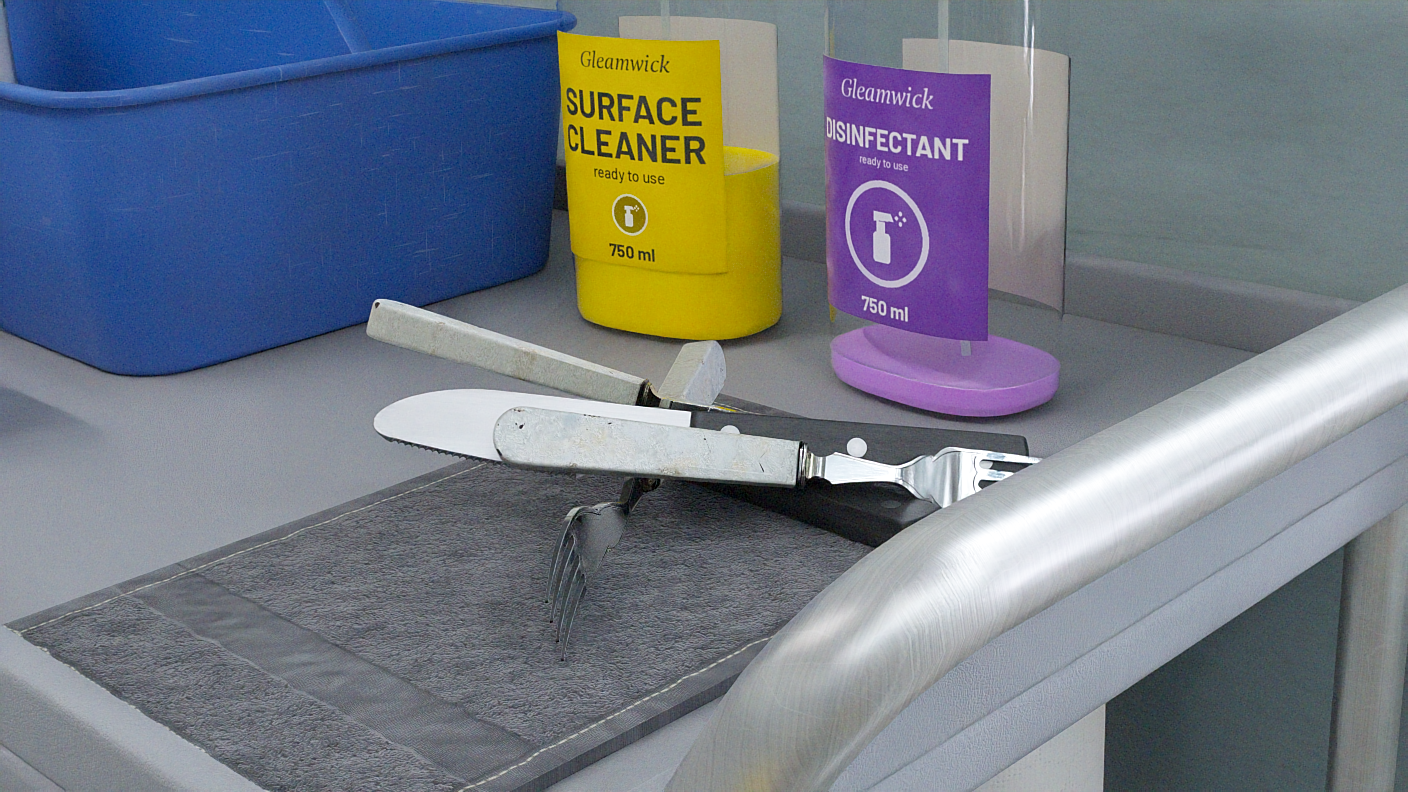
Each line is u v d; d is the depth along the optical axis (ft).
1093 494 1.104
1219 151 2.460
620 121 2.395
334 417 2.242
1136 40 2.505
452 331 1.903
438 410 1.826
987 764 1.509
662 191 2.392
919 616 1.007
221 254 2.404
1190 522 1.183
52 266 2.428
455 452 1.820
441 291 2.694
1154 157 2.532
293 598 1.720
